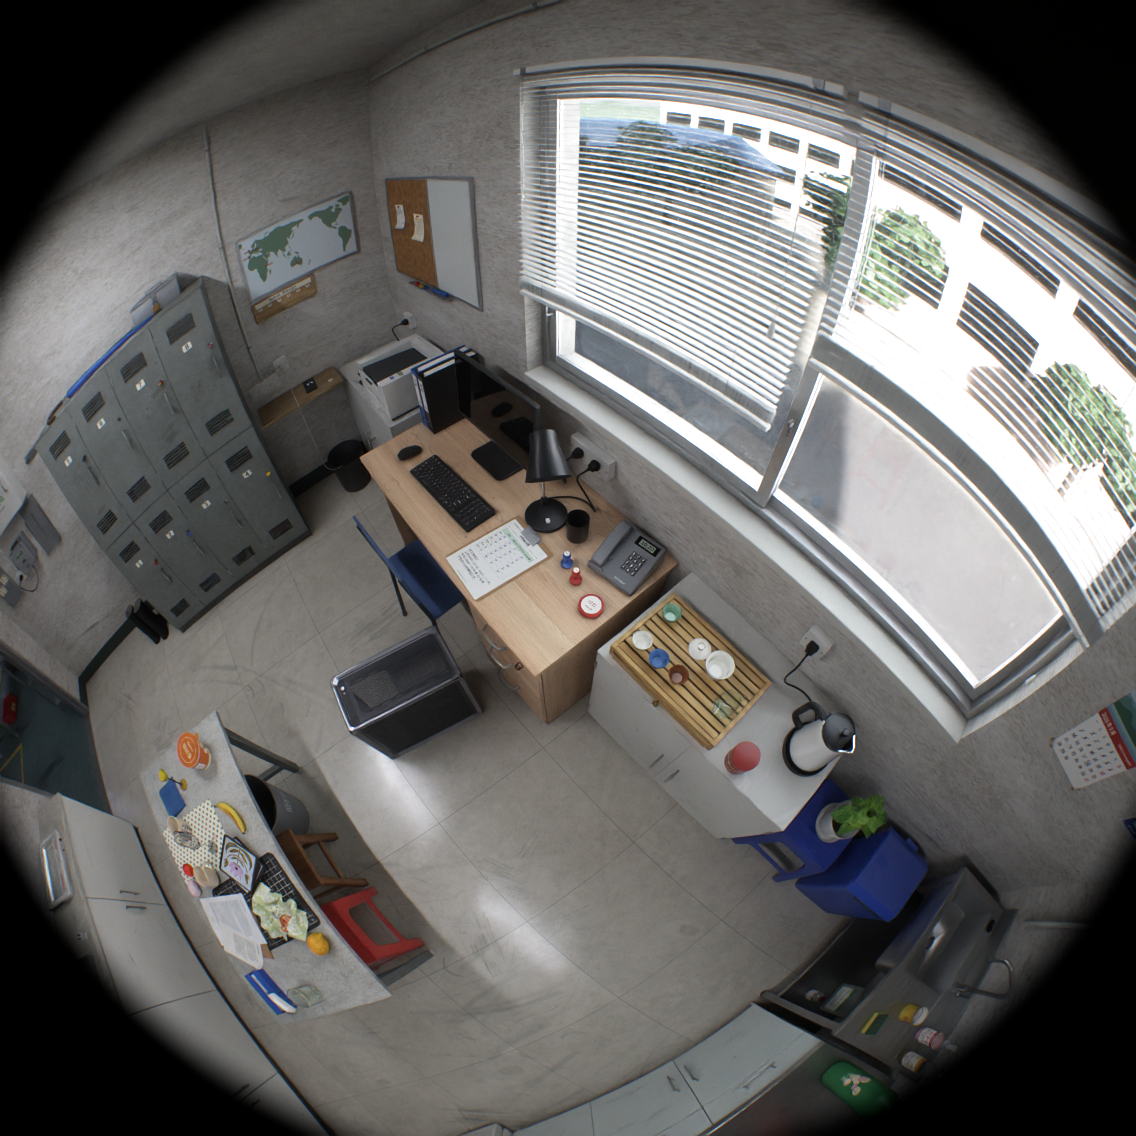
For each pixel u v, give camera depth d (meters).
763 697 1.368
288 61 0.476
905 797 1.193
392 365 2.086
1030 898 0.487
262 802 1.619
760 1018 0.928
